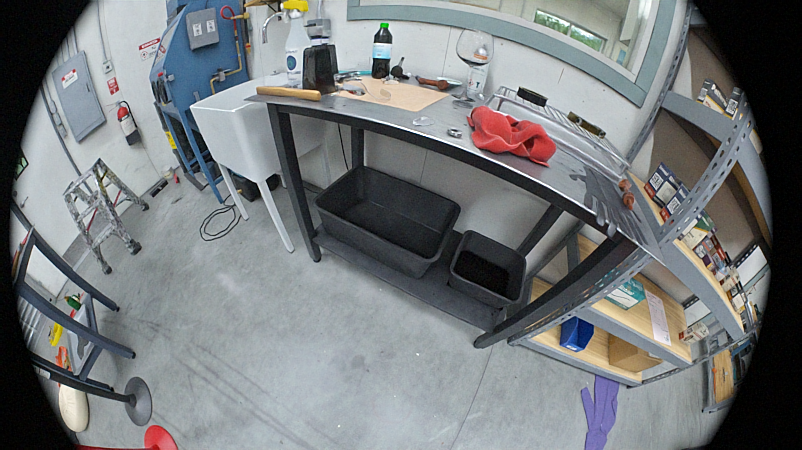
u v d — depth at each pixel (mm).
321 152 1107
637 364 590
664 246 272
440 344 949
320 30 343
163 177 1634
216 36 681
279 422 637
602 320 532
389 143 1053
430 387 814
